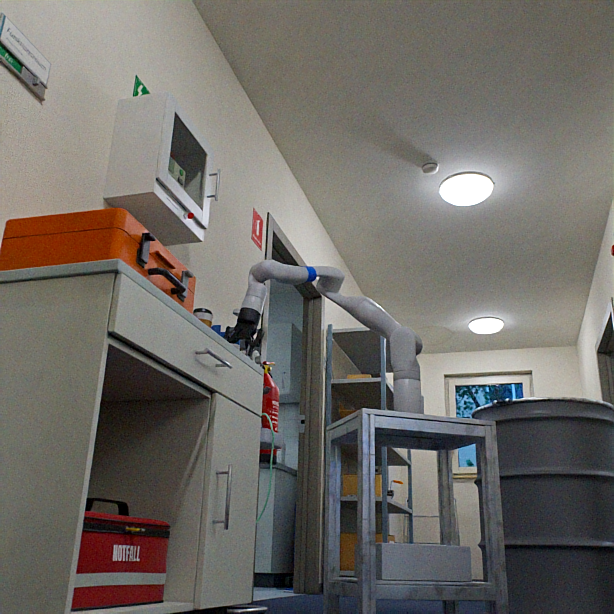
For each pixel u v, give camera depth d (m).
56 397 1.389
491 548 1.994
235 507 1.947
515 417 2.830
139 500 1.834
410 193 4.580
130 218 1.588
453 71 3.435
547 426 2.775
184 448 1.850
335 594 2.020
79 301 1.459
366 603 1.819
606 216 4.800
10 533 1.307
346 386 4.815
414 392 2.212
